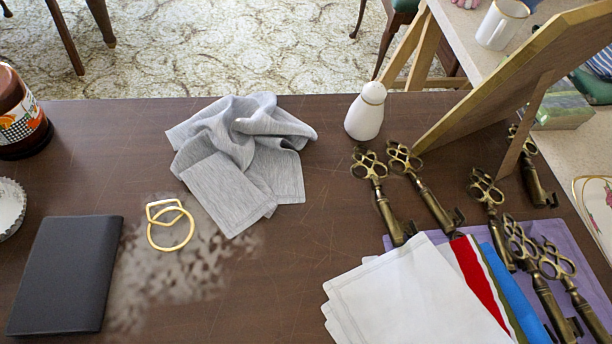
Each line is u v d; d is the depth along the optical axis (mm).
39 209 354
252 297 332
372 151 441
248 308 327
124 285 324
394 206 402
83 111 424
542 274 368
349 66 1921
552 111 716
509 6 865
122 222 347
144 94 1654
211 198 376
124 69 1723
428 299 336
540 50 288
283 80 1806
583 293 371
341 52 1976
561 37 265
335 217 387
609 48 881
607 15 269
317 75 1855
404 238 381
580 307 351
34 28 1804
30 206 355
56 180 373
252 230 368
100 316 299
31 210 353
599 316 360
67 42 1547
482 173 439
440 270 348
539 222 412
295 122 445
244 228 366
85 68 1698
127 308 315
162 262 339
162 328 310
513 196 429
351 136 445
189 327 313
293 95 477
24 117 352
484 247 364
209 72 1777
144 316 313
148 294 323
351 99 485
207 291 330
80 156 391
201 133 389
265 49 1917
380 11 2231
